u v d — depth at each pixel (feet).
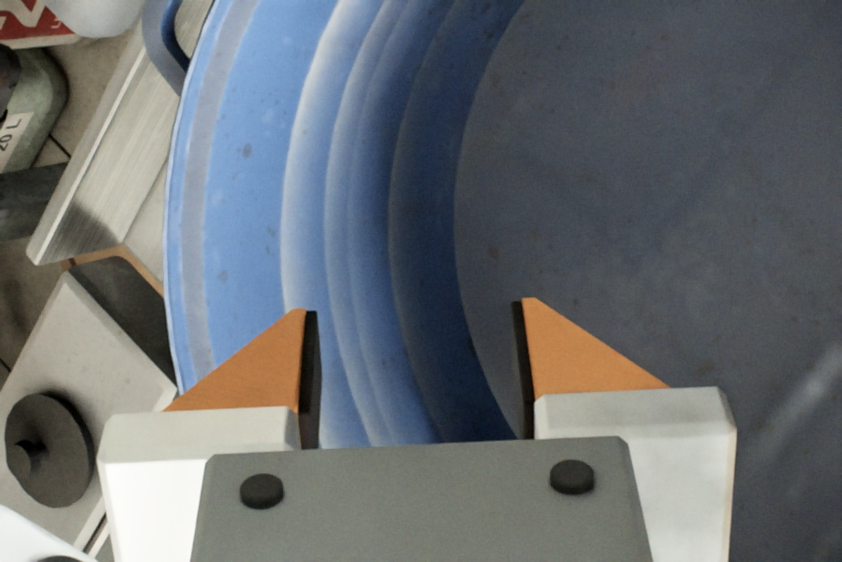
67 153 6.893
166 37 1.951
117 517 0.801
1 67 2.288
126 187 2.662
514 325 0.919
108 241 2.747
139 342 2.925
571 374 0.852
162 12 1.937
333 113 2.092
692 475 0.795
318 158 2.106
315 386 0.901
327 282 2.163
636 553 0.684
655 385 0.837
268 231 2.078
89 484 3.016
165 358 2.920
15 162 6.884
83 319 2.972
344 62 2.056
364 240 2.205
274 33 1.941
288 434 0.794
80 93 6.779
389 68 2.121
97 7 3.207
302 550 0.694
